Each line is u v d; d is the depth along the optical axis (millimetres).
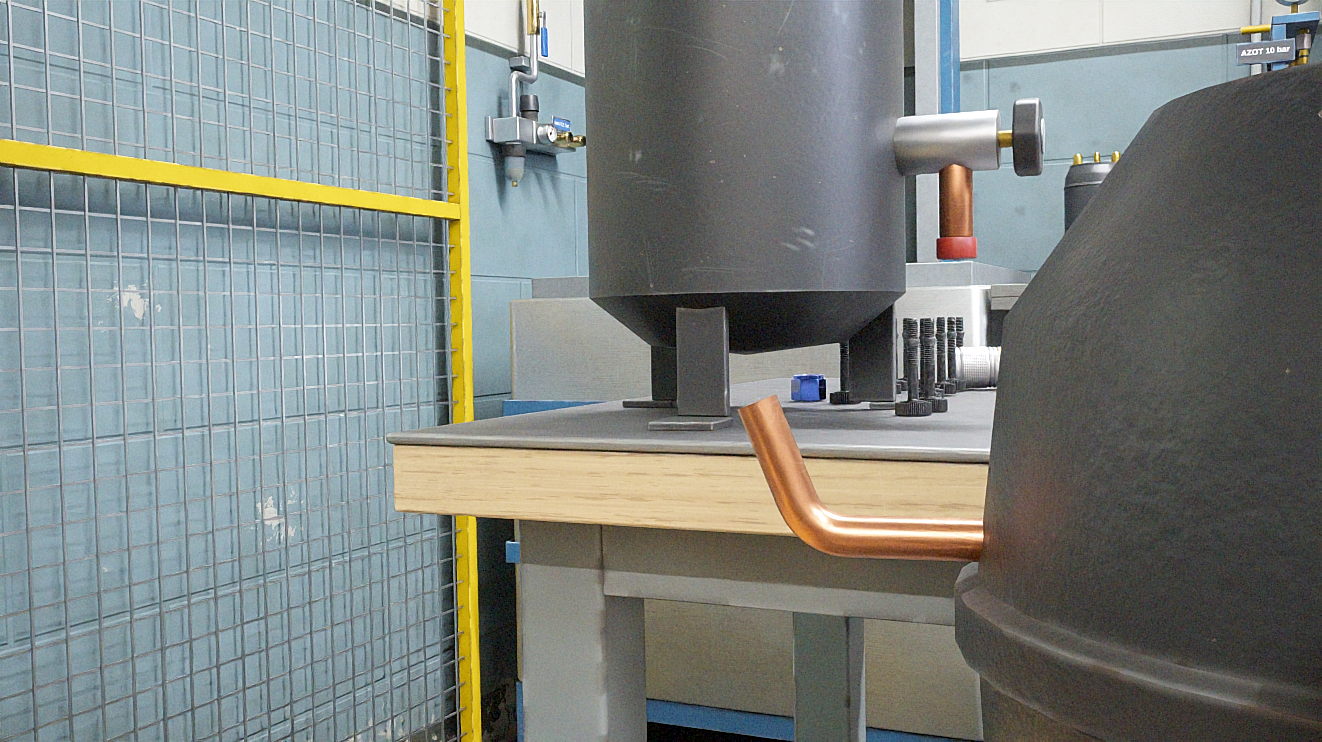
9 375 1542
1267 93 172
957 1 2742
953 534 216
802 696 916
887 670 1986
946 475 435
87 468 1647
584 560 550
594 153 581
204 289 1757
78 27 1563
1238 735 149
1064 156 2727
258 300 1936
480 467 521
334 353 2100
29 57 1568
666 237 544
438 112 2276
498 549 2570
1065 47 2717
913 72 2865
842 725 904
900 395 743
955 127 559
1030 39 2748
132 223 1715
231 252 1800
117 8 1692
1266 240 158
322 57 2073
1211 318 158
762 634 2079
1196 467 158
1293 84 169
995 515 204
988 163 560
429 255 2349
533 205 2700
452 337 2335
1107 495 171
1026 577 188
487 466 520
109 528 1679
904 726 1978
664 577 533
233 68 1888
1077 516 176
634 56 550
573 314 2212
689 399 551
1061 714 172
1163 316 164
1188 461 159
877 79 555
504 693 2591
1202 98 185
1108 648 168
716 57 532
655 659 2169
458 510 527
